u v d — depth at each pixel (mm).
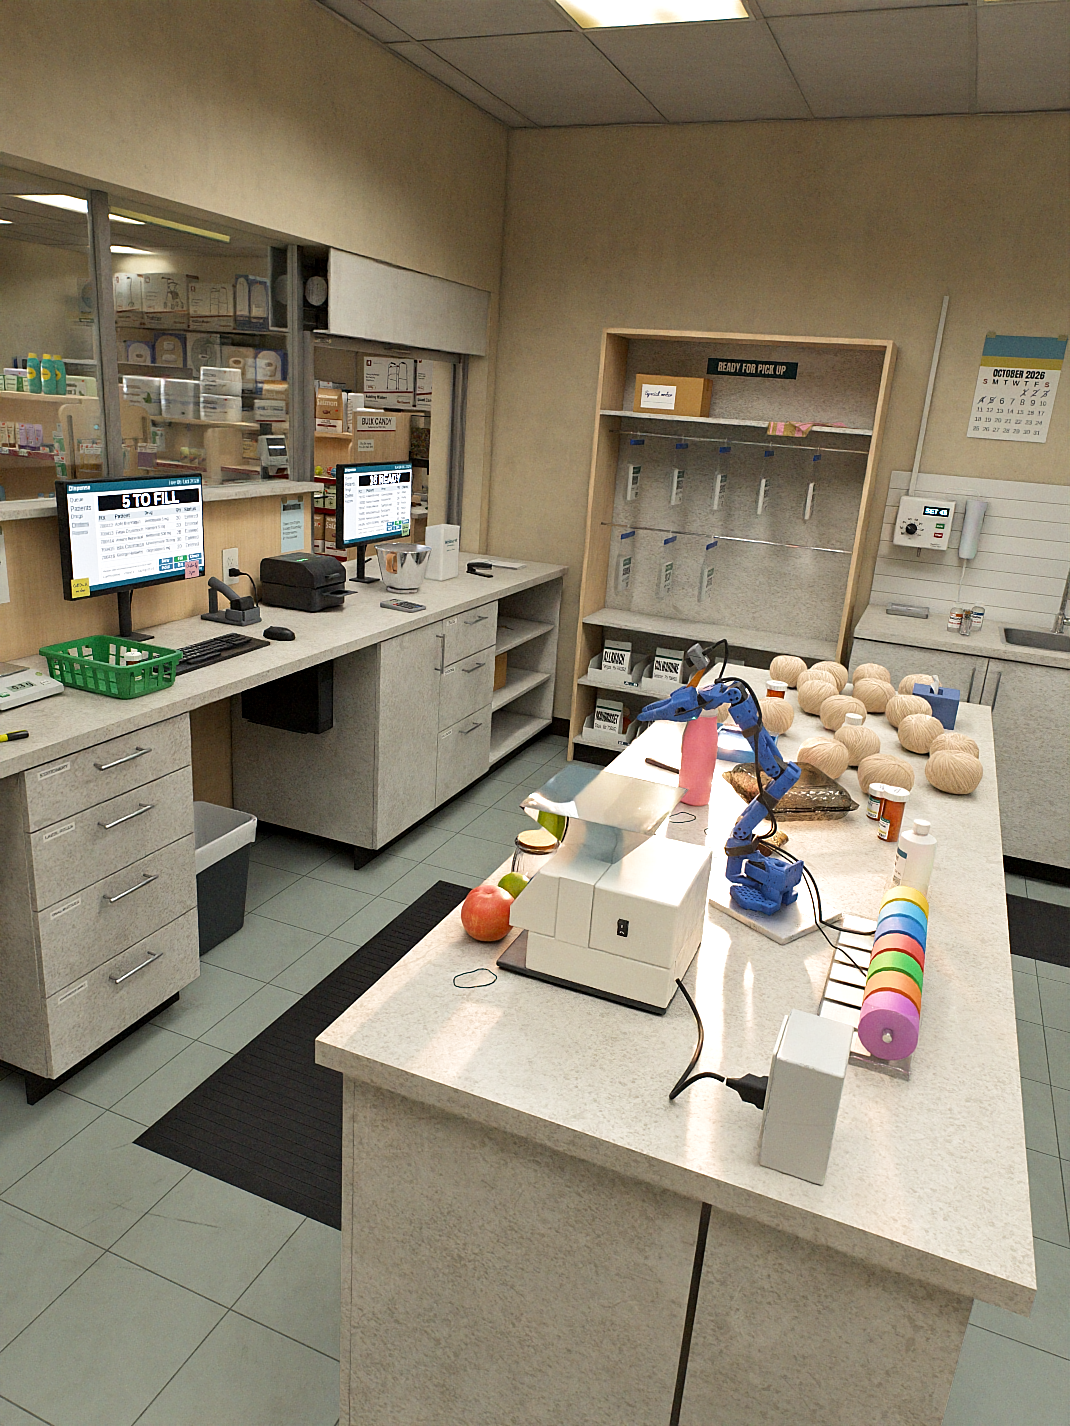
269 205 3161
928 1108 1187
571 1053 1240
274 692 3378
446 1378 1328
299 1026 2710
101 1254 1984
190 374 10047
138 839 2426
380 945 3131
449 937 1483
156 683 2569
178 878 2590
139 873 2451
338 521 3806
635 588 4849
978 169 3883
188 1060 2561
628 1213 1138
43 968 2219
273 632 3089
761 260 4267
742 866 1785
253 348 9949
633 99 3978
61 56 2397
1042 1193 2322
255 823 3093
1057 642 4062
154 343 10370
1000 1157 1116
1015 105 3711
